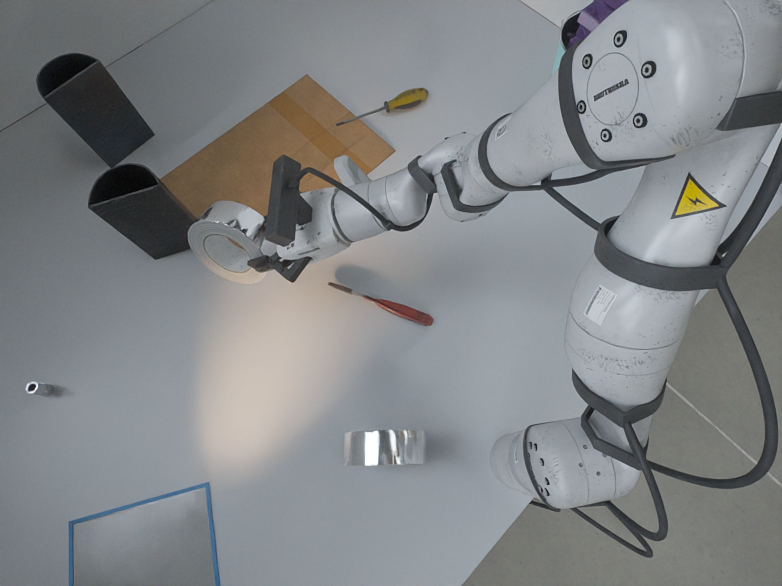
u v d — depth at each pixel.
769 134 0.287
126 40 1.103
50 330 0.891
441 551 0.765
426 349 0.881
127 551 0.763
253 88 1.093
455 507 0.788
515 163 0.410
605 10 0.865
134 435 0.826
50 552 0.764
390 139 1.045
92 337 0.886
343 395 0.851
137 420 0.834
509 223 0.974
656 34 0.242
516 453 0.636
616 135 0.282
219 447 0.819
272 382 0.858
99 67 0.866
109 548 0.765
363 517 0.782
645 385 0.401
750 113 0.257
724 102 0.249
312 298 0.915
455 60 1.125
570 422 0.541
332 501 0.790
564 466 0.501
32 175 1.008
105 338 0.886
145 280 0.926
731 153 0.303
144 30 1.117
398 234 0.964
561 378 0.863
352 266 0.939
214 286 0.923
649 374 0.391
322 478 0.802
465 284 0.926
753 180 1.011
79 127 0.906
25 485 0.798
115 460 0.812
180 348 0.879
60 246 0.951
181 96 1.083
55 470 0.806
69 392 0.851
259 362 0.871
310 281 0.927
